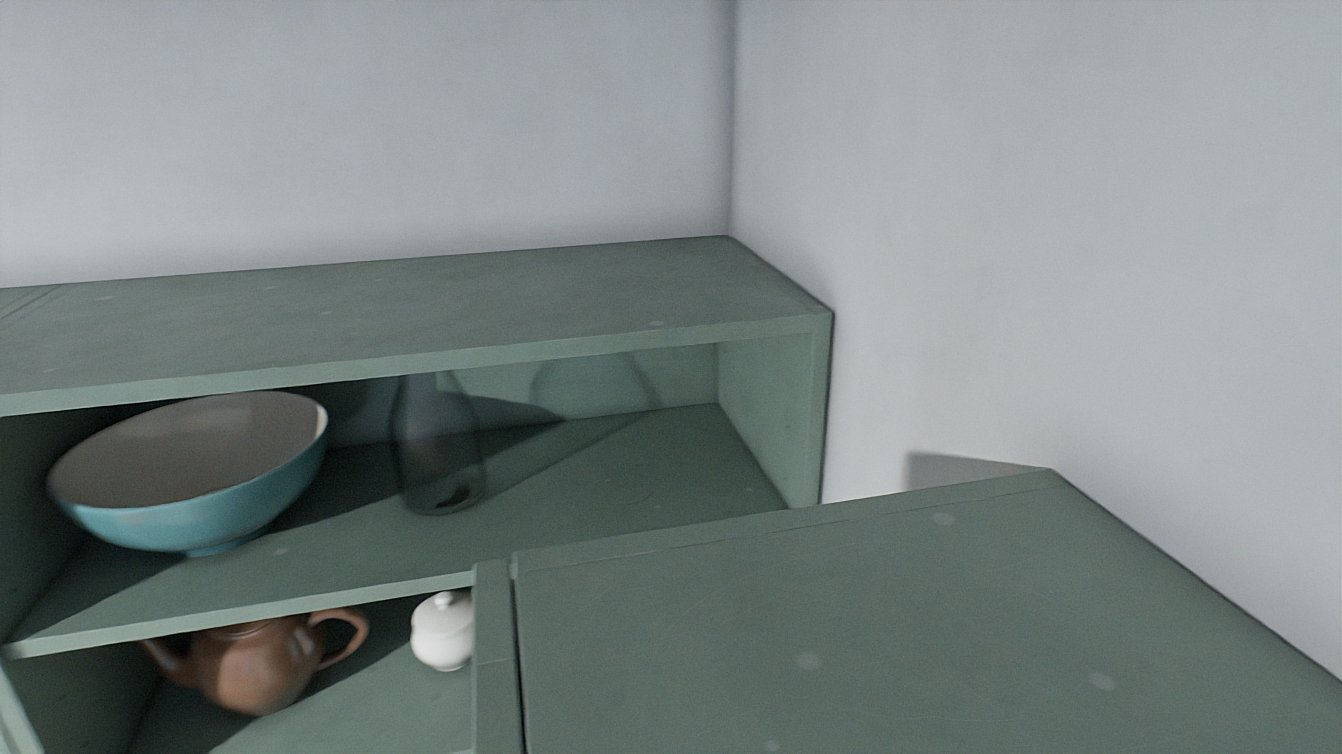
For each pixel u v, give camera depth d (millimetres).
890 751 266
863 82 606
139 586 719
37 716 687
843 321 690
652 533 388
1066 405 422
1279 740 267
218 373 593
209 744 832
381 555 757
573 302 740
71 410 792
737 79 902
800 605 336
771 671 301
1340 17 268
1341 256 276
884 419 633
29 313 741
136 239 838
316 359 615
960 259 505
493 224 921
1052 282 423
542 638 320
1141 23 348
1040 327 436
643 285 788
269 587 715
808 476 767
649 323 680
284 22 791
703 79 911
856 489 702
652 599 341
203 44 782
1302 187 287
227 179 835
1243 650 307
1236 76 307
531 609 337
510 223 925
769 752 267
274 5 783
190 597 703
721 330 680
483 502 842
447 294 772
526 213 925
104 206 818
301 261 887
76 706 745
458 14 825
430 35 826
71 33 753
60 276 835
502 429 1002
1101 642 312
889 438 628
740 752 267
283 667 835
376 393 949
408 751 819
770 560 366
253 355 626
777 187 813
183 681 854
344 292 785
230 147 824
